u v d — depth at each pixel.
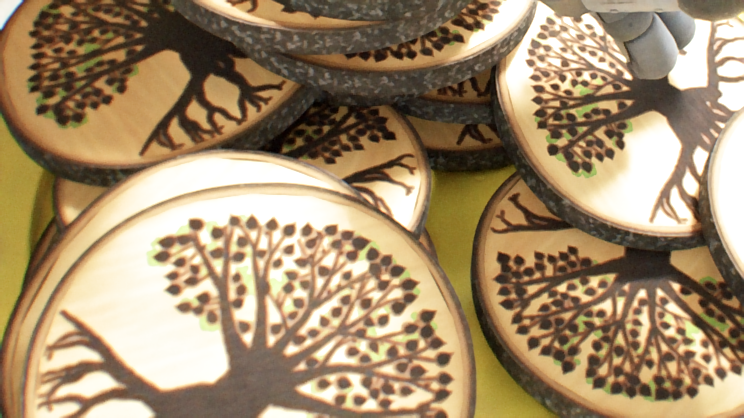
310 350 0.228
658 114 0.305
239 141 0.272
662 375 0.258
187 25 0.300
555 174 0.283
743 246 0.271
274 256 0.239
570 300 0.272
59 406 0.213
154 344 0.224
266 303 0.233
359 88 0.280
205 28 0.269
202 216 0.242
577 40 0.316
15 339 0.228
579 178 0.284
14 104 0.277
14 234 0.287
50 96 0.279
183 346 0.224
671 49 0.283
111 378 0.218
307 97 0.287
